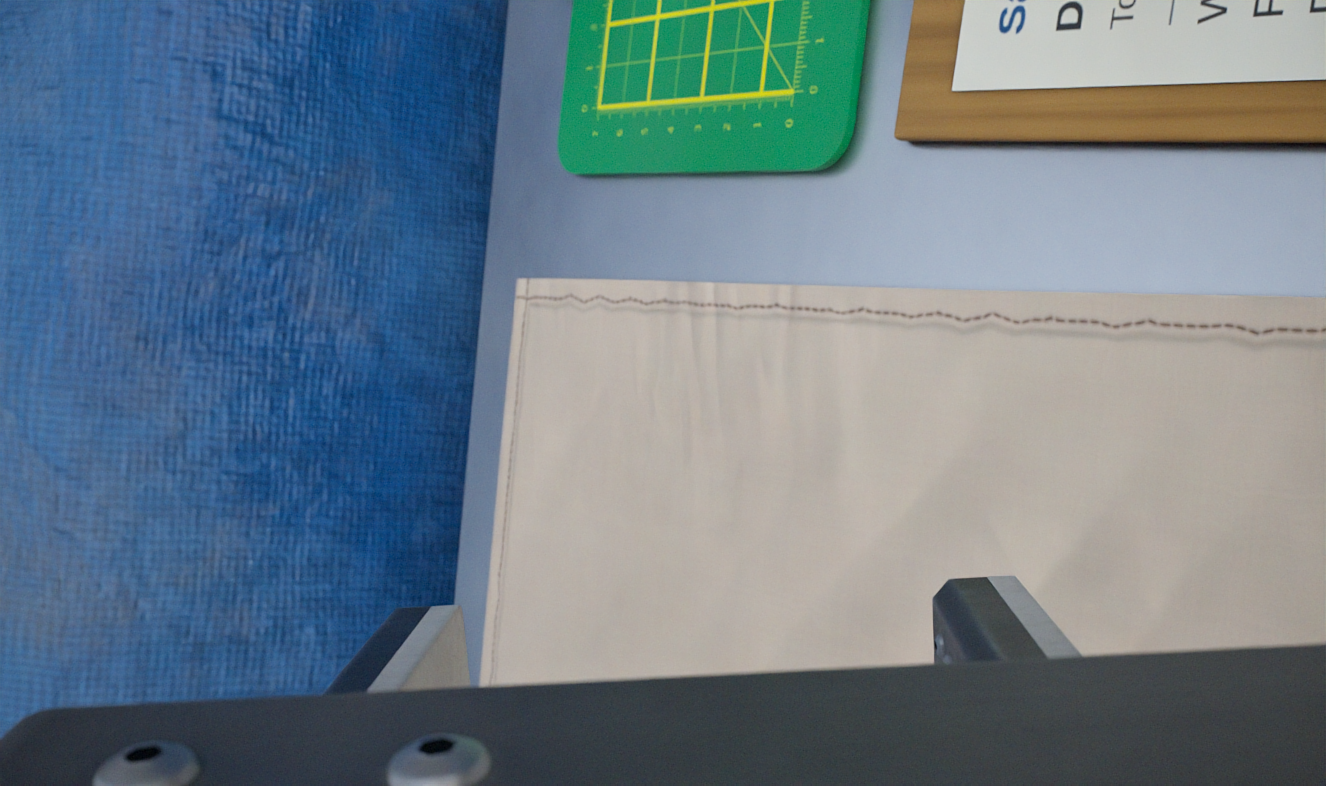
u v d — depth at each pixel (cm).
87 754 9.2
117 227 54.4
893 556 34.2
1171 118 28.7
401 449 61.1
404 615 15.8
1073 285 30.8
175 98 54.7
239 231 56.3
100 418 54.3
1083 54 30.4
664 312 41.8
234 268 56.6
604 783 8.3
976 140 32.8
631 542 42.4
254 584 57.4
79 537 54.2
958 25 33.3
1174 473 28.5
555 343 46.3
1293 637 26.4
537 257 47.6
